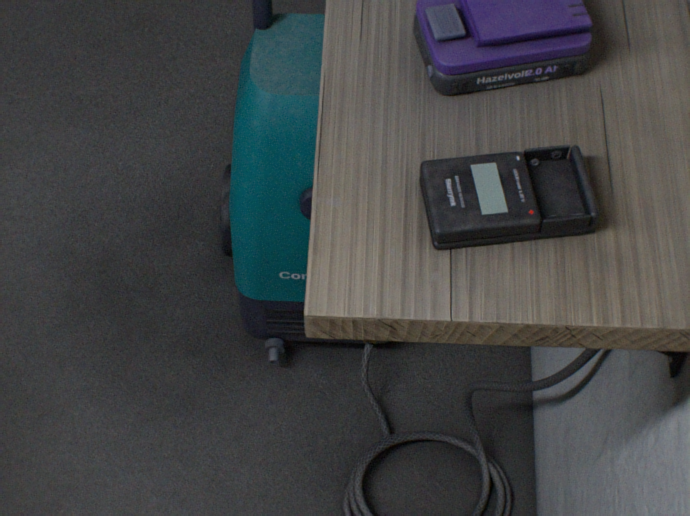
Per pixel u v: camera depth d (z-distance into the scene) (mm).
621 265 769
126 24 2248
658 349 765
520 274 765
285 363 1859
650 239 780
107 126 2114
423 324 751
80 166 2066
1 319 1901
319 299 756
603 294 757
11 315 1905
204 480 1754
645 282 762
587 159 815
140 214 2011
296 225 1580
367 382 1779
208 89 2159
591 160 815
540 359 1762
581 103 842
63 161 2072
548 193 790
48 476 1756
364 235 782
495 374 1847
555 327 747
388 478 1756
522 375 1846
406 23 884
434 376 1846
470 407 1696
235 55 2203
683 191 801
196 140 2095
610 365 1252
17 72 2185
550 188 792
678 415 967
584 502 1360
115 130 2109
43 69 2188
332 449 1781
